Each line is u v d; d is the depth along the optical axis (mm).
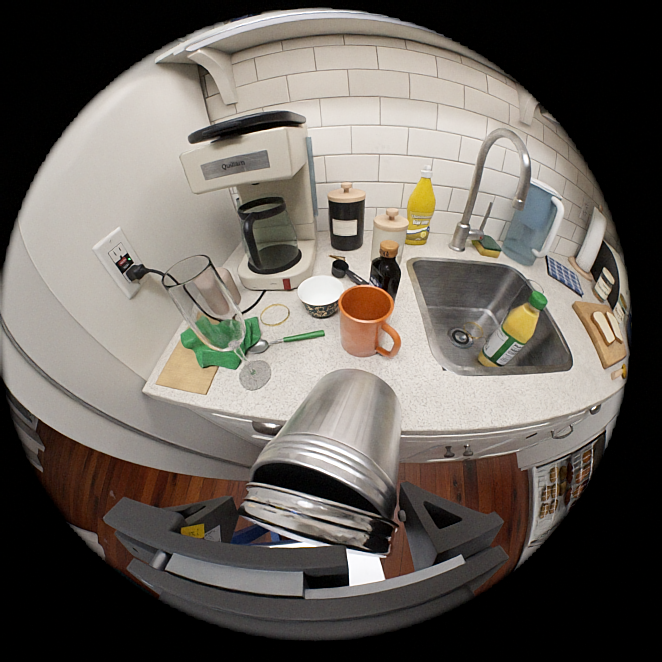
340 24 161
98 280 245
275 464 131
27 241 102
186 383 336
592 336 272
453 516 60
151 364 364
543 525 372
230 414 312
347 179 542
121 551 515
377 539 63
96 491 781
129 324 313
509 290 496
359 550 57
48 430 1011
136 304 326
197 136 237
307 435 96
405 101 351
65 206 156
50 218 135
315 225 548
